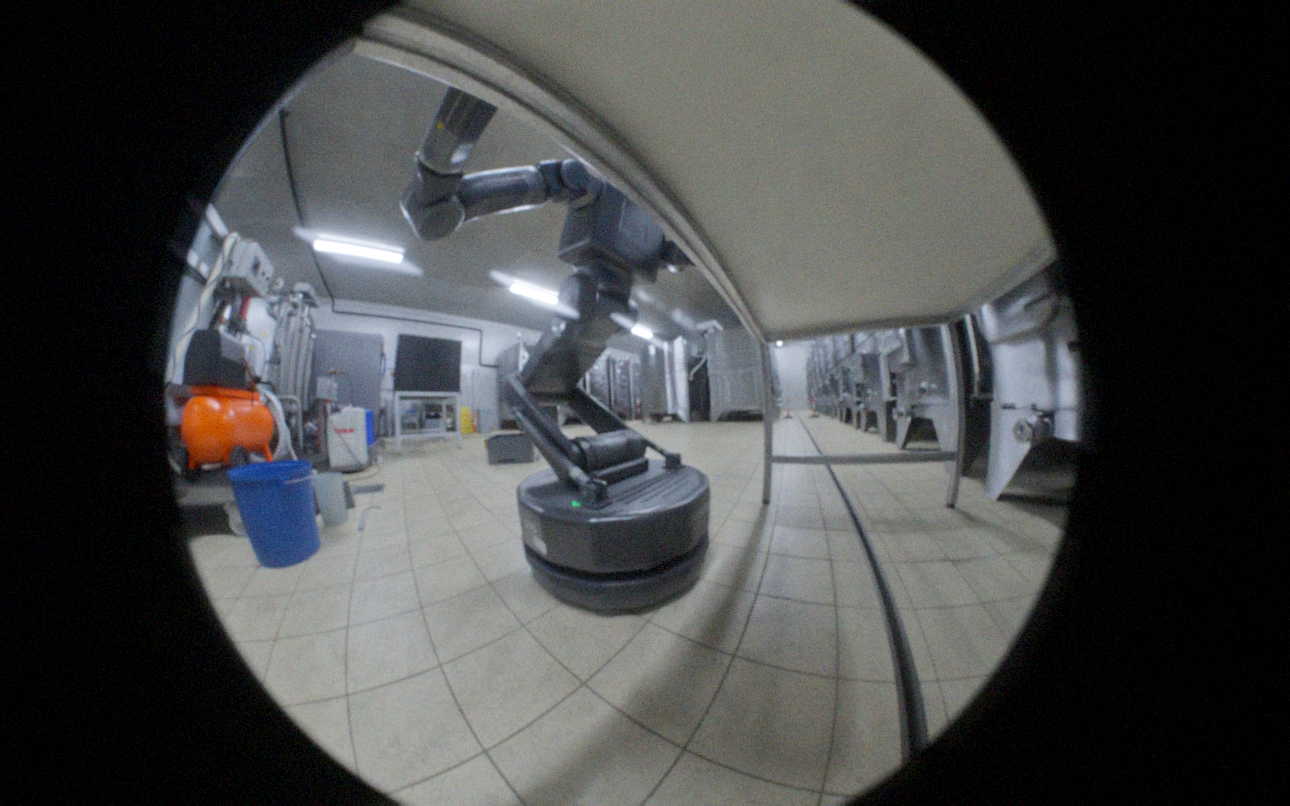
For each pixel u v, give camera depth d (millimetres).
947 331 366
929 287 280
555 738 119
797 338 764
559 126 121
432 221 248
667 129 145
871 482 771
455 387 2513
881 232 205
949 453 365
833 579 344
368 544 447
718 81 86
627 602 367
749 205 240
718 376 5082
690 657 259
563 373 763
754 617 319
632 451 648
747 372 4662
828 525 568
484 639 274
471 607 349
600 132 130
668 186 224
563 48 60
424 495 961
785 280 429
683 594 427
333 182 786
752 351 4559
